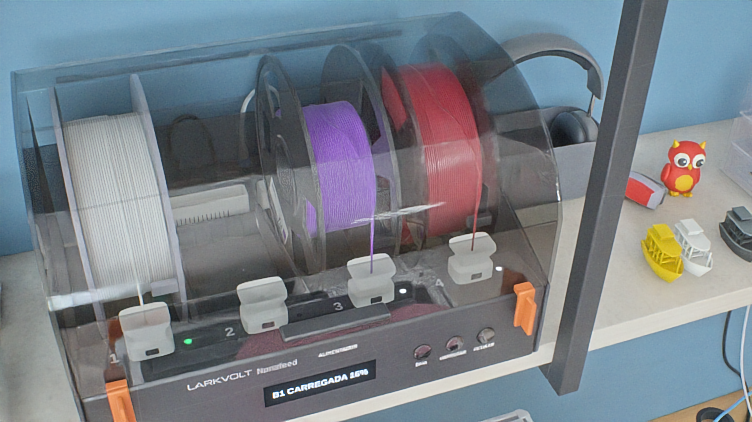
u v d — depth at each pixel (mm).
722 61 1057
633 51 577
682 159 936
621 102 602
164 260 645
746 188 993
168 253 642
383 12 837
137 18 745
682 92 1062
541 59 946
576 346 753
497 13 888
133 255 629
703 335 1420
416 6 847
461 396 1258
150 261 640
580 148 902
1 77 727
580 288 711
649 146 1053
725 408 1545
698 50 1030
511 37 913
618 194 656
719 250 897
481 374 764
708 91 1079
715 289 847
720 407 1546
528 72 950
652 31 572
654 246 864
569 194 942
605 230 675
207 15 769
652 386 1453
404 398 742
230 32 787
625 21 576
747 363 1537
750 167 1030
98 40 743
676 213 945
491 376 771
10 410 680
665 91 1049
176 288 631
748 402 1477
